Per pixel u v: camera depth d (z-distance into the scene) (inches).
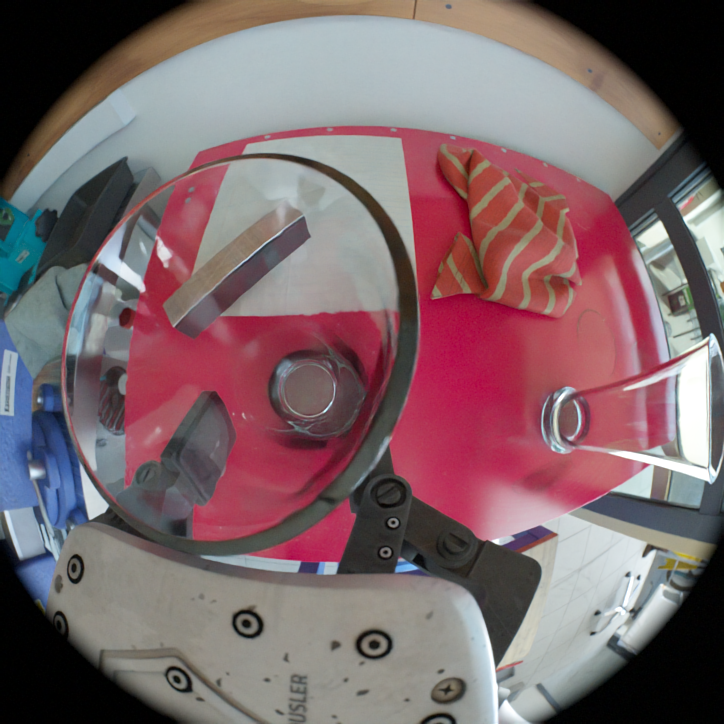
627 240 9.67
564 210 8.86
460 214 8.87
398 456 7.22
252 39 4.11
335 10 3.04
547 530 12.72
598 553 34.49
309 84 7.61
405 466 7.17
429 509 2.38
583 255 8.93
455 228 8.71
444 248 8.51
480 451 7.27
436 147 9.78
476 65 5.67
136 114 5.61
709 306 4.93
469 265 8.21
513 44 3.38
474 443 7.32
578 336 8.09
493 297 7.59
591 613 29.37
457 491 7.04
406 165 9.35
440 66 6.26
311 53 5.67
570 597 32.14
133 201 9.19
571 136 8.03
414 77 7.21
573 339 8.06
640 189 8.34
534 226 7.80
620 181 9.40
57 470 5.02
